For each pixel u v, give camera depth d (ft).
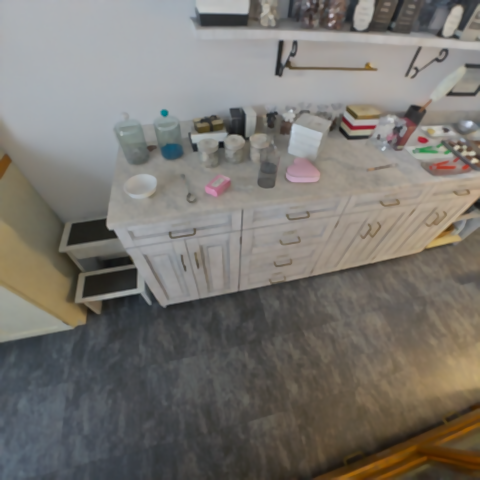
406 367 4.652
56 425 3.766
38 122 3.118
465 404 4.274
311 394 4.308
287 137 3.993
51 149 3.449
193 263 3.908
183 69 3.088
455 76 3.723
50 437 3.662
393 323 5.202
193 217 3.066
